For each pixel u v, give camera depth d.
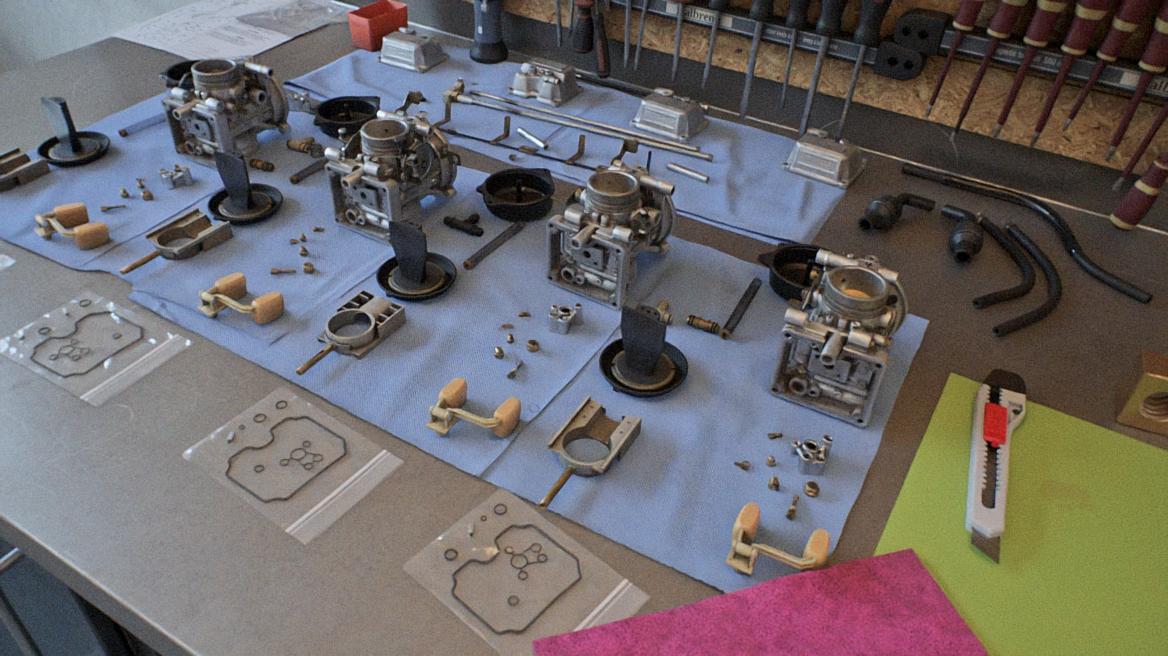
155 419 0.660
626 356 0.709
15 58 2.021
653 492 0.622
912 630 0.538
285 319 0.758
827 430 0.676
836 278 0.679
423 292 0.783
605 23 1.124
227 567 0.561
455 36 1.282
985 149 0.974
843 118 0.995
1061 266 0.867
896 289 0.707
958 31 0.884
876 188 0.976
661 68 1.134
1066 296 0.828
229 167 0.855
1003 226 0.922
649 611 0.547
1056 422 0.692
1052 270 0.844
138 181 0.913
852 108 1.029
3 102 1.063
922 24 0.902
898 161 1.028
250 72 0.958
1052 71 0.865
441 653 0.520
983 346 0.765
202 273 0.805
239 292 0.771
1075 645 0.539
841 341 0.650
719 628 0.535
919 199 0.926
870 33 0.923
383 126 0.850
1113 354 0.762
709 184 0.965
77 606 0.768
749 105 1.096
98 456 0.630
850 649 0.526
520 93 1.122
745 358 0.740
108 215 0.876
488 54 1.198
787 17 0.965
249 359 0.715
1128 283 0.830
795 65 1.021
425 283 0.792
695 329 0.767
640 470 0.638
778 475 0.638
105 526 0.583
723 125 1.083
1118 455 0.666
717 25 1.018
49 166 0.946
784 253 0.831
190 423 0.659
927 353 0.754
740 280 0.828
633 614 0.545
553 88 1.100
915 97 0.969
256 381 0.697
